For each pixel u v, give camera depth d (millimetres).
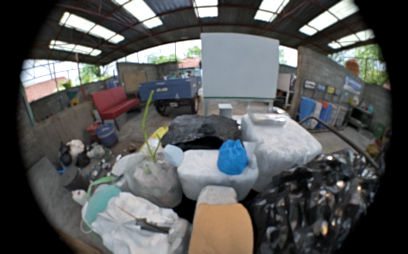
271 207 111
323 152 1039
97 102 1748
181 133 471
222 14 2593
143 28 2936
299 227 51
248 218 100
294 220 66
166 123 2443
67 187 339
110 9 1280
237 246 65
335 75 1349
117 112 2036
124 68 2832
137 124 2423
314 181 90
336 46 1745
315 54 1333
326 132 1517
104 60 4603
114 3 1152
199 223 118
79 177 550
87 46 2362
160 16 2467
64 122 839
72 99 1960
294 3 1177
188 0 1888
